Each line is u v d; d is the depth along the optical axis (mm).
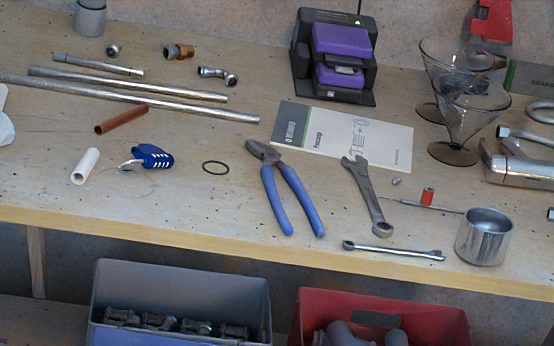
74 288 2751
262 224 1907
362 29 2334
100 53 2276
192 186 1962
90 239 2699
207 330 2457
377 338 2573
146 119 2109
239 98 2229
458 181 2122
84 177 1903
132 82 2177
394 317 2799
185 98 2193
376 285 2761
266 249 1873
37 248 2499
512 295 1916
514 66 2419
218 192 1961
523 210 2081
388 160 2130
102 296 2513
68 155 1972
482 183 2131
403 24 2497
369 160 2119
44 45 2264
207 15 2482
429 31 2505
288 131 2152
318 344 2509
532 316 2804
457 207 2051
